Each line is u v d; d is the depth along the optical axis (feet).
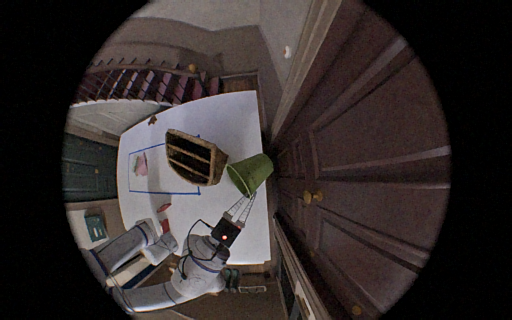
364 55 0.250
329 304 0.395
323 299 0.521
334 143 1.003
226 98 2.403
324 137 1.175
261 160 1.004
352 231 0.704
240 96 2.409
